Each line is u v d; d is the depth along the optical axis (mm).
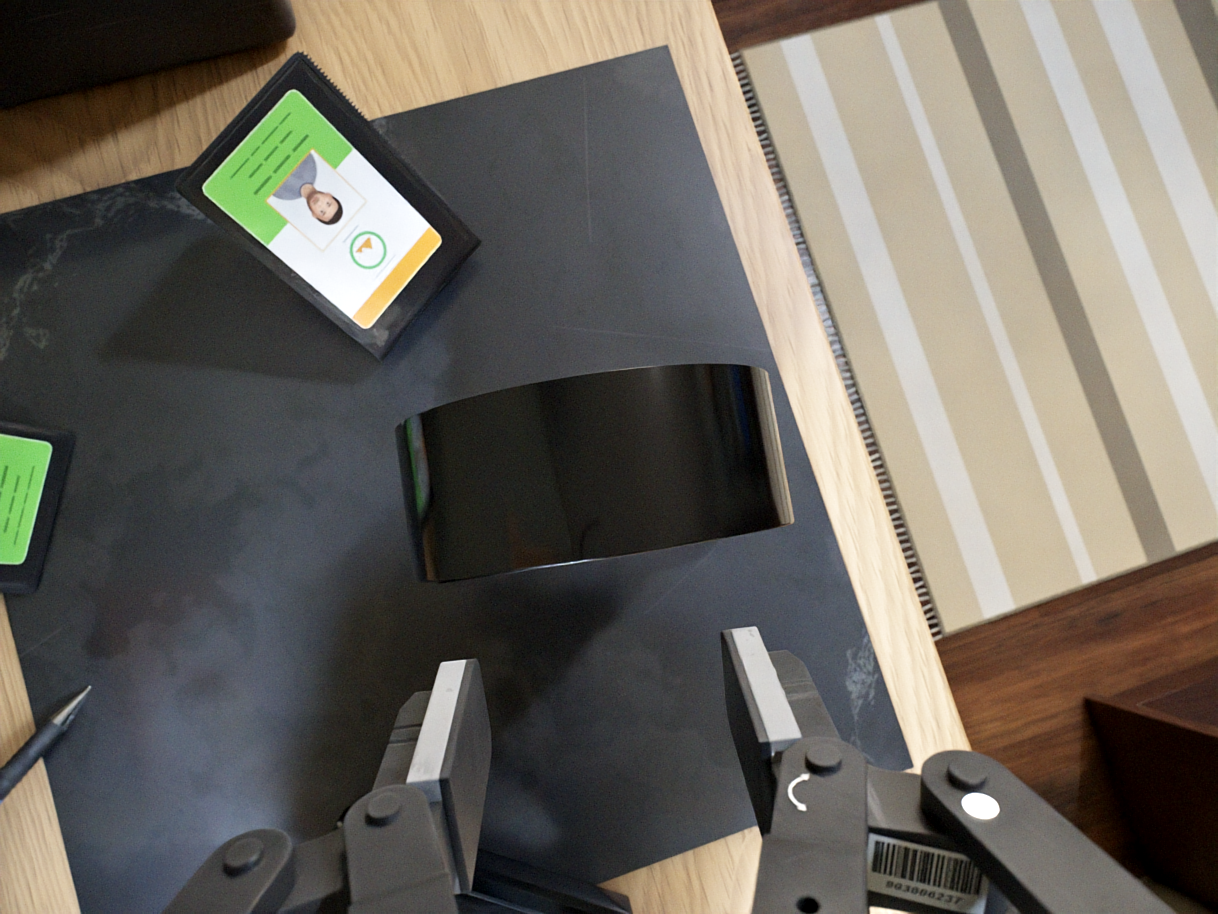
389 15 415
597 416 204
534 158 410
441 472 218
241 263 393
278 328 390
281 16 384
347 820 119
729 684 158
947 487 1174
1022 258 1225
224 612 373
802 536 398
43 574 369
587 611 385
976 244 1222
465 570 212
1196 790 988
